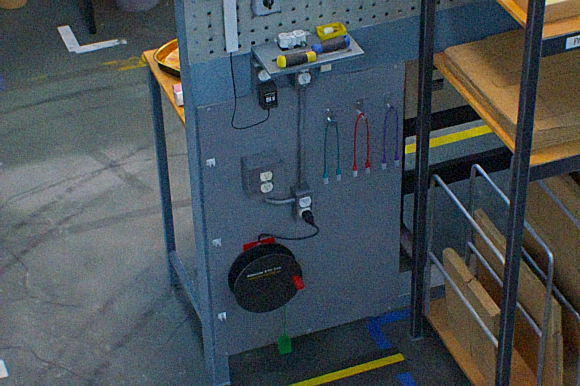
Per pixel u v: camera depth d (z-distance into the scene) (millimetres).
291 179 3955
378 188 4095
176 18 3640
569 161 3499
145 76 5789
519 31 3855
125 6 6208
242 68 3696
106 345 4501
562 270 4107
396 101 3934
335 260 4195
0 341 4530
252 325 4222
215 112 3729
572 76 3666
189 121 3785
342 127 3916
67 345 4506
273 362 4419
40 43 6018
